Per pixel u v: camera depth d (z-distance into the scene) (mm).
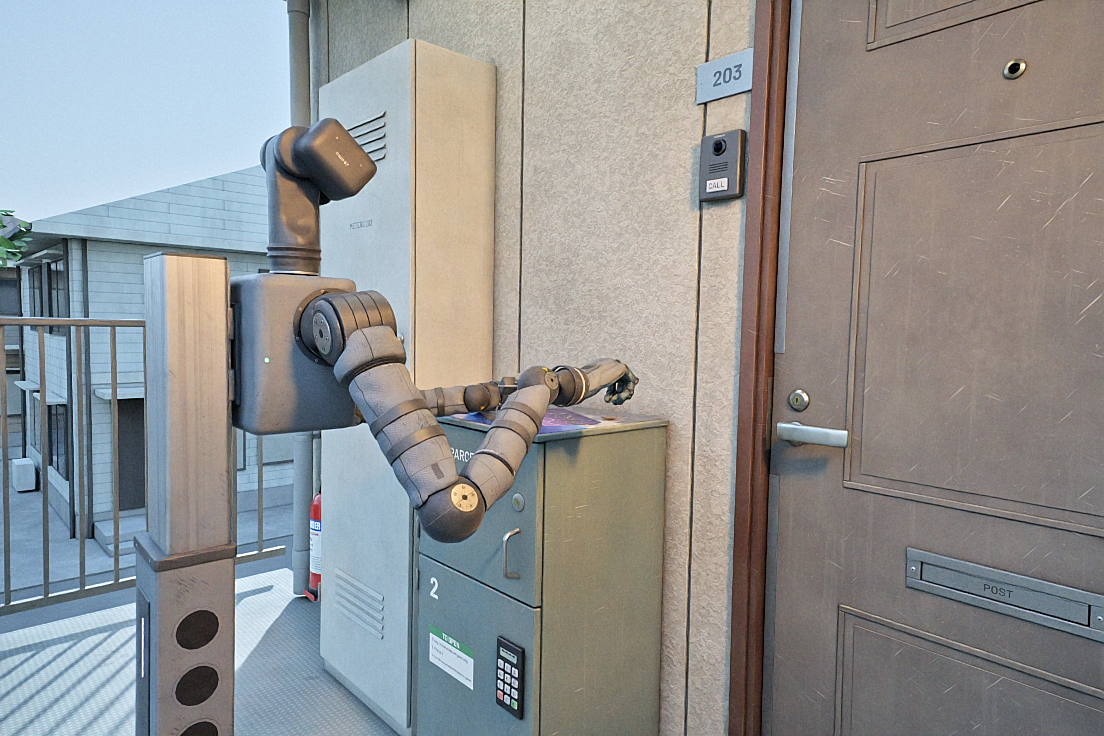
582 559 1396
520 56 1906
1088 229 1022
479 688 1460
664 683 1596
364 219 2019
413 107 1818
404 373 876
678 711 1569
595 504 1412
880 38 1227
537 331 1888
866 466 1262
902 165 1204
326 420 989
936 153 1165
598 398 1724
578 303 1766
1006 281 1096
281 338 923
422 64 1826
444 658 1555
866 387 1257
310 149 962
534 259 1888
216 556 932
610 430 1420
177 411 903
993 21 1104
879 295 1236
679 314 1532
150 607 918
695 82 1484
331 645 2264
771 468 1403
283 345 925
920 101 1182
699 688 1524
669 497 1568
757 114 1363
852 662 1296
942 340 1164
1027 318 1077
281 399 933
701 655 1517
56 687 2233
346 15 2645
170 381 896
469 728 1490
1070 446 1044
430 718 1606
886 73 1221
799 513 1362
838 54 1282
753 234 1375
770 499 1406
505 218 1976
